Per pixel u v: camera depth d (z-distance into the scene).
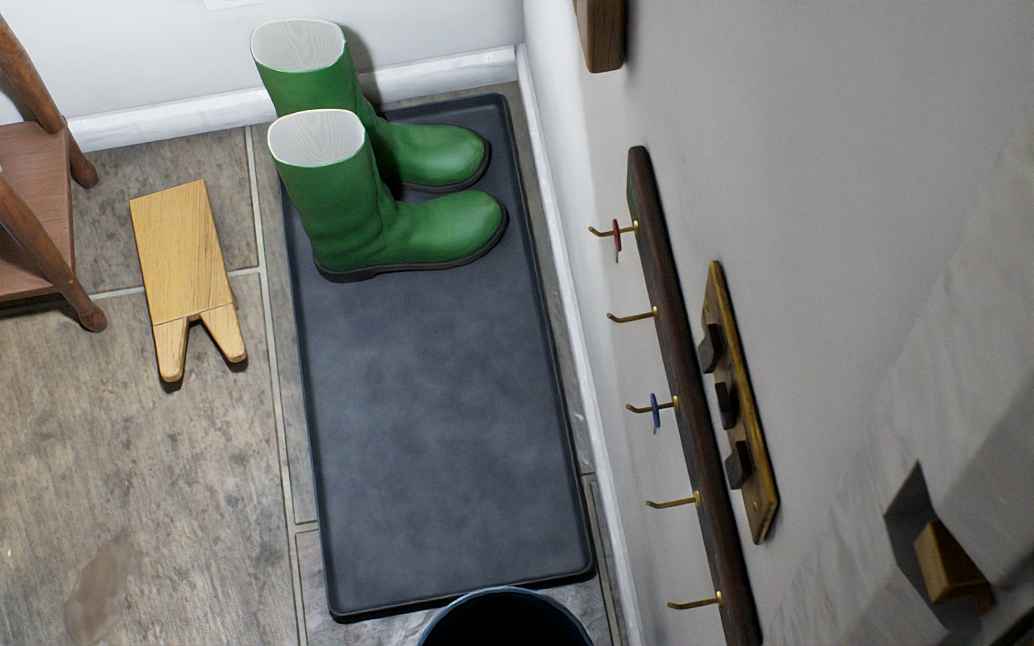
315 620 2.091
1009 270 0.338
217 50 2.257
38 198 2.185
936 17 0.425
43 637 2.098
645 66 1.038
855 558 0.545
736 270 0.818
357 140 2.061
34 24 2.131
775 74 0.641
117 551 2.144
